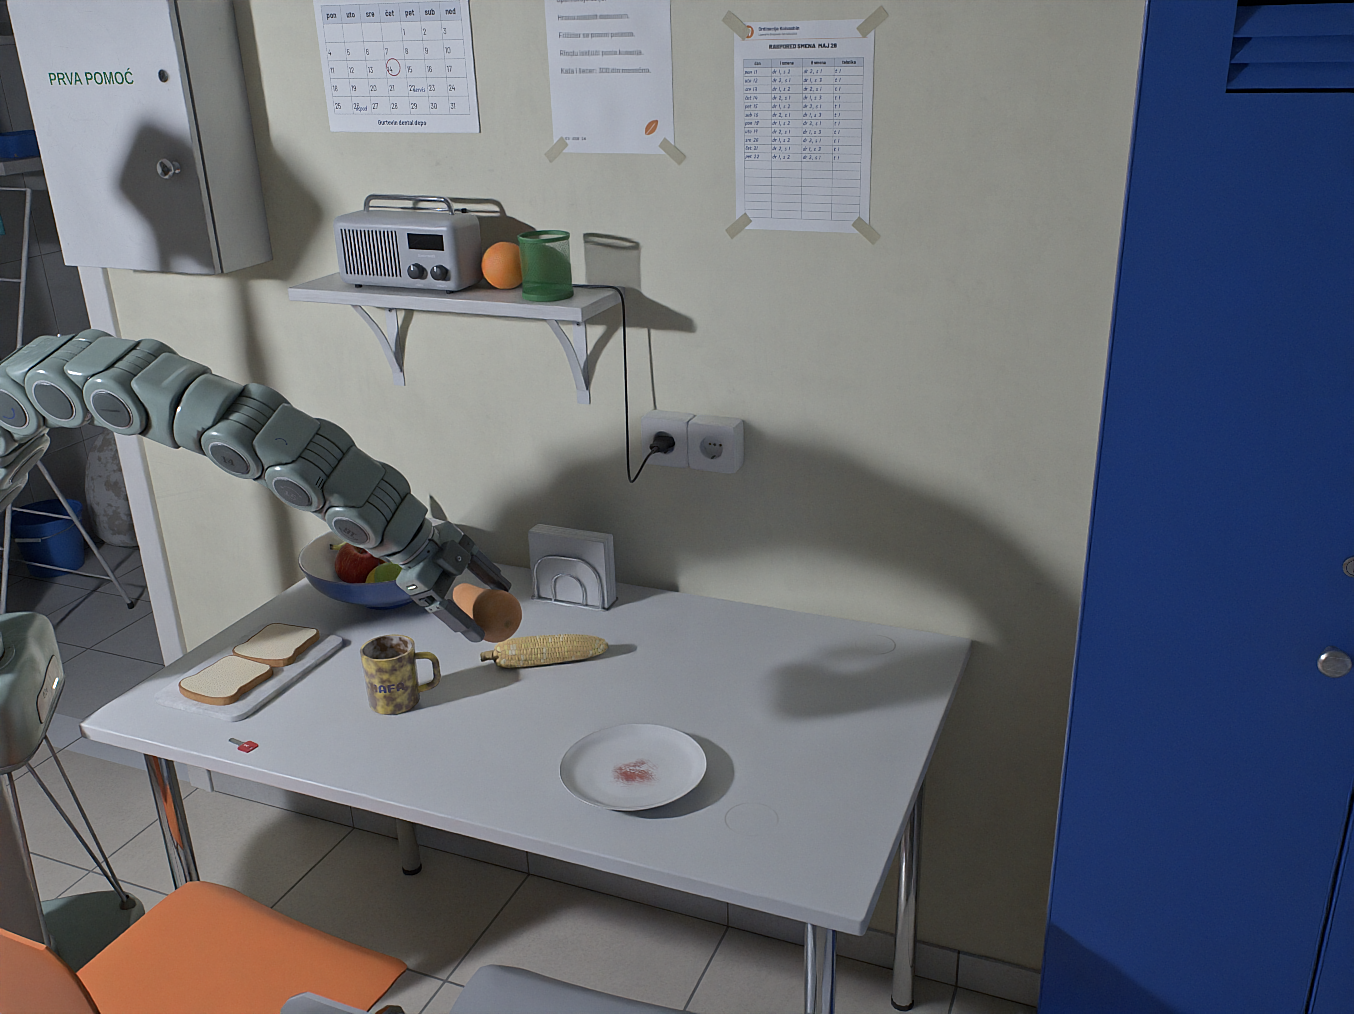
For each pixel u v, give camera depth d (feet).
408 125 6.631
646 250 6.366
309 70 6.757
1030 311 5.721
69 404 4.692
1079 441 5.854
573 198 6.419
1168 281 3.876
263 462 4.613
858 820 5.004
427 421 7.329
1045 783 6.602
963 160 5.590
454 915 8.013
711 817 5.051
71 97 6.848
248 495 8.133
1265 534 4.045
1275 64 3.575
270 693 6.022
